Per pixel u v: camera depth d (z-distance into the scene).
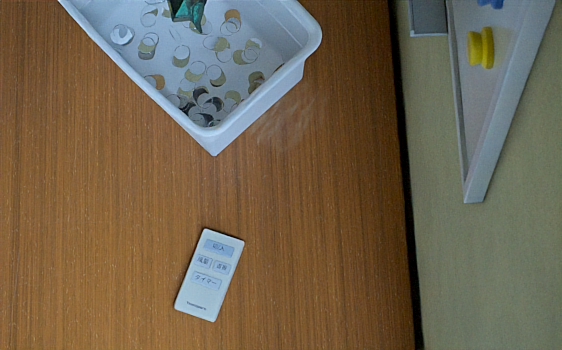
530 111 0.752
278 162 1.444
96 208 1.429
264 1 1.439
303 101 1.467
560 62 0.668
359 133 1.454
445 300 1.183
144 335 1.382
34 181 1.441
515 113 0.799
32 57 1.490
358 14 1.502
